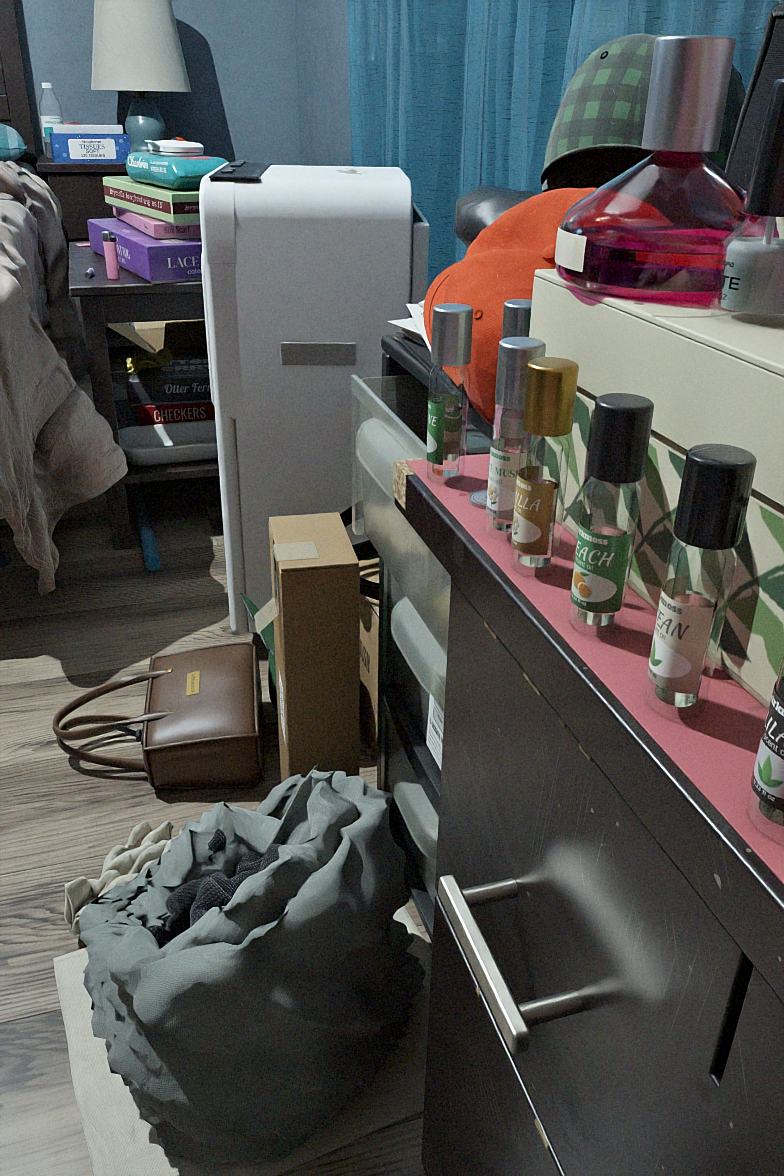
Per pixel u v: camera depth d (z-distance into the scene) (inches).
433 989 23.61
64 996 36.03
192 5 117.09
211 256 46.69
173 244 62.44
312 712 38.74
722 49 13.30
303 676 37.83
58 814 45.29
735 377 11.48
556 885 15.27
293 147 127.94
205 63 120.34
